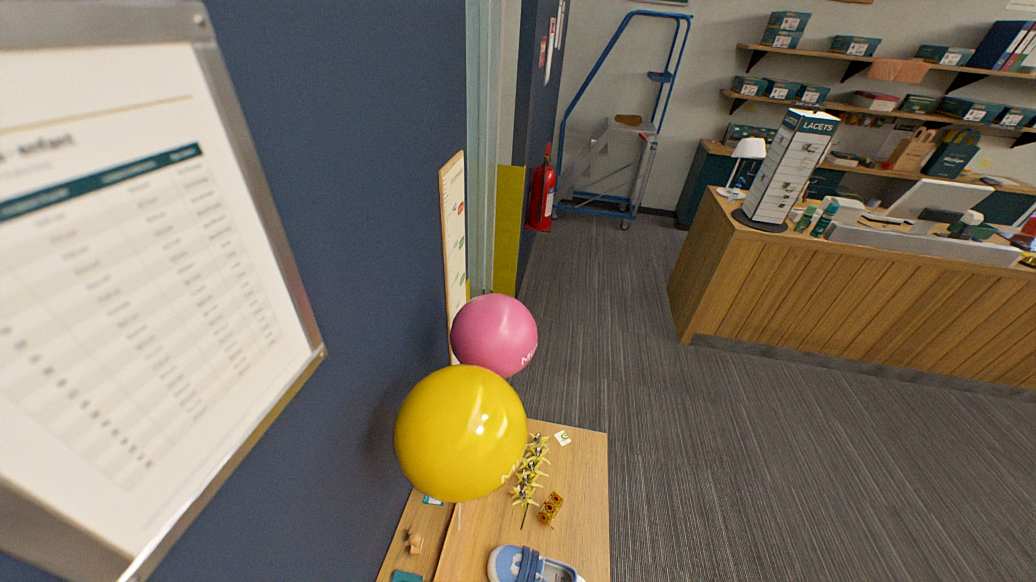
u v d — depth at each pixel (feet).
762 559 5.292
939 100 11.046
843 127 11.843
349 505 2.020
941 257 6.615
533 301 9.602
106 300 0.732
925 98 10.616
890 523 5.841
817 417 7.376
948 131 11.361
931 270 6.763
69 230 0.660
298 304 1.274
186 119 0.824
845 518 5.845
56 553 0.710
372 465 2.238
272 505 1.384
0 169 0.569
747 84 10.729
